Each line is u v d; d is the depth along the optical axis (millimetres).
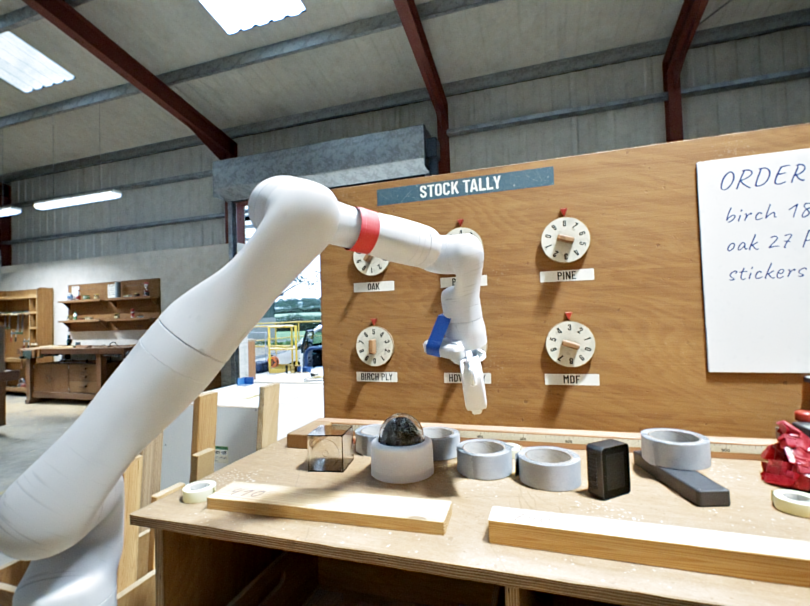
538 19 4443
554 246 1092
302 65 5152
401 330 1226
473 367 714
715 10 4295
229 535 638
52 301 7478
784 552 480
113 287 7036
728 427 976
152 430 459
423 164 5138
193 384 472
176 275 6656
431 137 5112
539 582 501
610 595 477
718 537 515
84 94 5762
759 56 4520
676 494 708
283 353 10744
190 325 460
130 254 6966
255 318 501
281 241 482
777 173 954
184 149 6917
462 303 735
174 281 6666
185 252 6611
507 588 541
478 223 1165
